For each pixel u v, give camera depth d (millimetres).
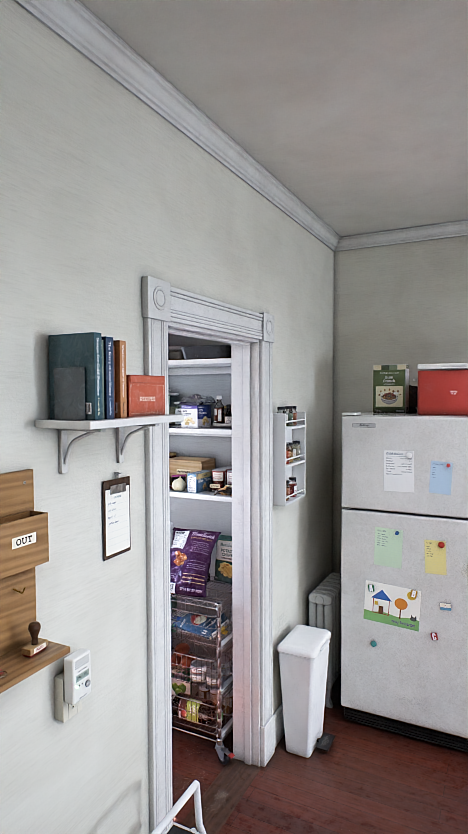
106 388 1393
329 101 1904
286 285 2900
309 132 2131
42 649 1311
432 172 2527
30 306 1364
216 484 2821
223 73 1733
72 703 1426
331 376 3652
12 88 1304
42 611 1416
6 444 1306
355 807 2420
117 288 1662
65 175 1462
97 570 1603
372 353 3566
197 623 2887
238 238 2386
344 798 2473
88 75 1534
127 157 1694
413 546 2788
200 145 2071
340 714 3117
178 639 3203
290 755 2768
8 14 1290
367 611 2910
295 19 1483
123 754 1727
